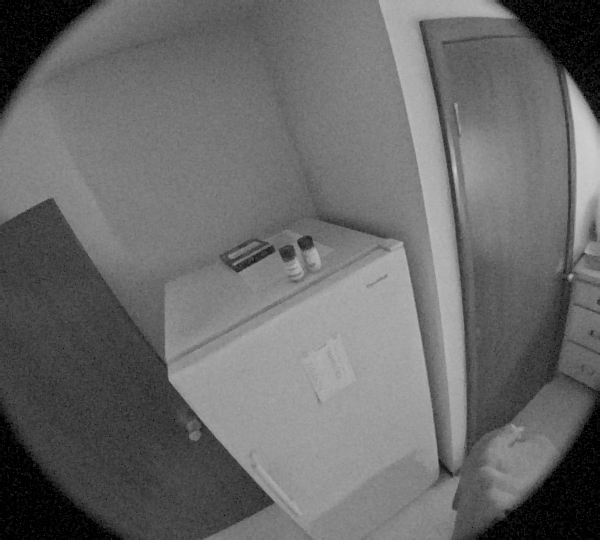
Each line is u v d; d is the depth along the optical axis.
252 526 1.549
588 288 1.253
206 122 1.128
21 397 0.928
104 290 0.959
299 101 1.077
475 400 1.220
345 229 1.056
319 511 1.029
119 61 0.940
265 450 0.812
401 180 0.810
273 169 1.293
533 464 0.966
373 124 0.797
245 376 0.712
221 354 0.669
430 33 0.621
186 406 1.212
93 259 1.092
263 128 1.226
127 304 1.192
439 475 1.400
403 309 0.881
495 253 0.980
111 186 1.052
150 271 1.197
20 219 0.797
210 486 1.404
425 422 1.141
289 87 1.087
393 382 0.964
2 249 0.794
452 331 0.994
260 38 1.082
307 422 0.848
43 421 0.985
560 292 1.352
